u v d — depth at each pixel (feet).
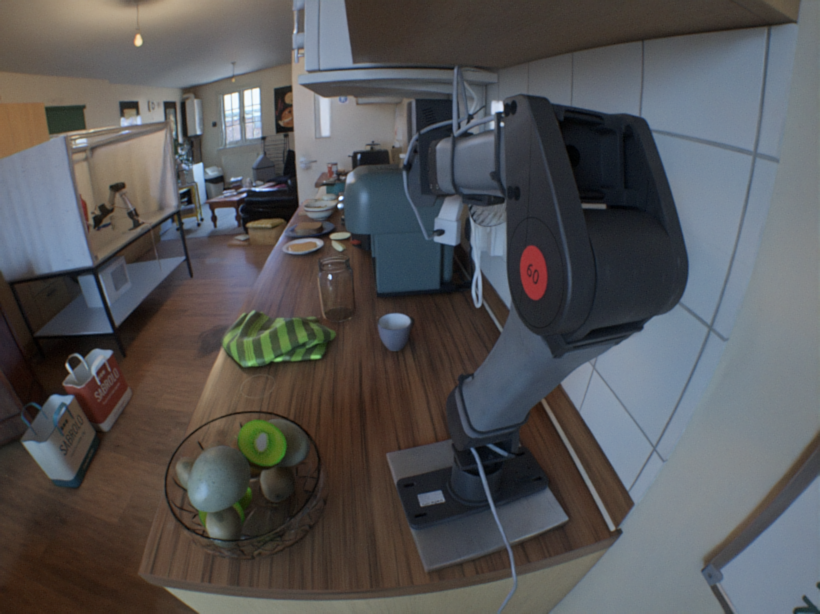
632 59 0.957
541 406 1.969
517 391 0.868
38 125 6.837
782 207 0.575
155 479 4.425
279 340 2.325
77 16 4.680
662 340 1.068
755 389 0.694
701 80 0.705
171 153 9.000
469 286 3.144
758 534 0.576
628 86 1.024
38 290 7.005
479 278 2.424
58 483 3.758
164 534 1.170
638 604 1.040
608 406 1.399
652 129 0.969
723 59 0.607
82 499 3.750
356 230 2.764
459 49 1.551
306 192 10.109
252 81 19.570
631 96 1.025
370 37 1.276
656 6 0.578
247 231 14.717
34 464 4.011
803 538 0.457
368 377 2.203
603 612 1.267
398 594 1.167
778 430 0.605
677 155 0.887
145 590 2.893
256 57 15.027
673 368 1.014
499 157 0.740
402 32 1.210
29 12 3.720
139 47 8.322
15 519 3.067
